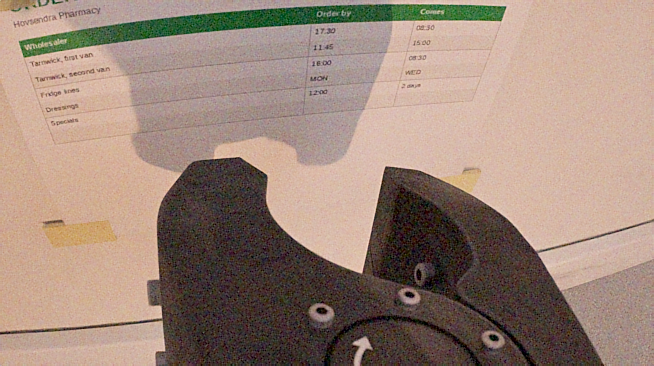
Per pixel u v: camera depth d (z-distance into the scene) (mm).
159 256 94
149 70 171
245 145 213
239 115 199
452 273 111
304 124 211
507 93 232
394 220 140
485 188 294
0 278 252
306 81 193
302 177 238
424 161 251
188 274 82
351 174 245
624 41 220
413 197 131
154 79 175
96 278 273
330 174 242
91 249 250
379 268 150
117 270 271
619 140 292
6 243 229
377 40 185
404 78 204
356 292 84
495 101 234
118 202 221
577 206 349
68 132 182
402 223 137
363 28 179
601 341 411
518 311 83
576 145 283
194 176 128
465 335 76
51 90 165
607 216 382
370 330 75
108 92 173
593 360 72
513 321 80
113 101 177
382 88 205
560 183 314
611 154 303
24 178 199
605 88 246
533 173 295
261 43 174
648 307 436
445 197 128
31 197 209
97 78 167
